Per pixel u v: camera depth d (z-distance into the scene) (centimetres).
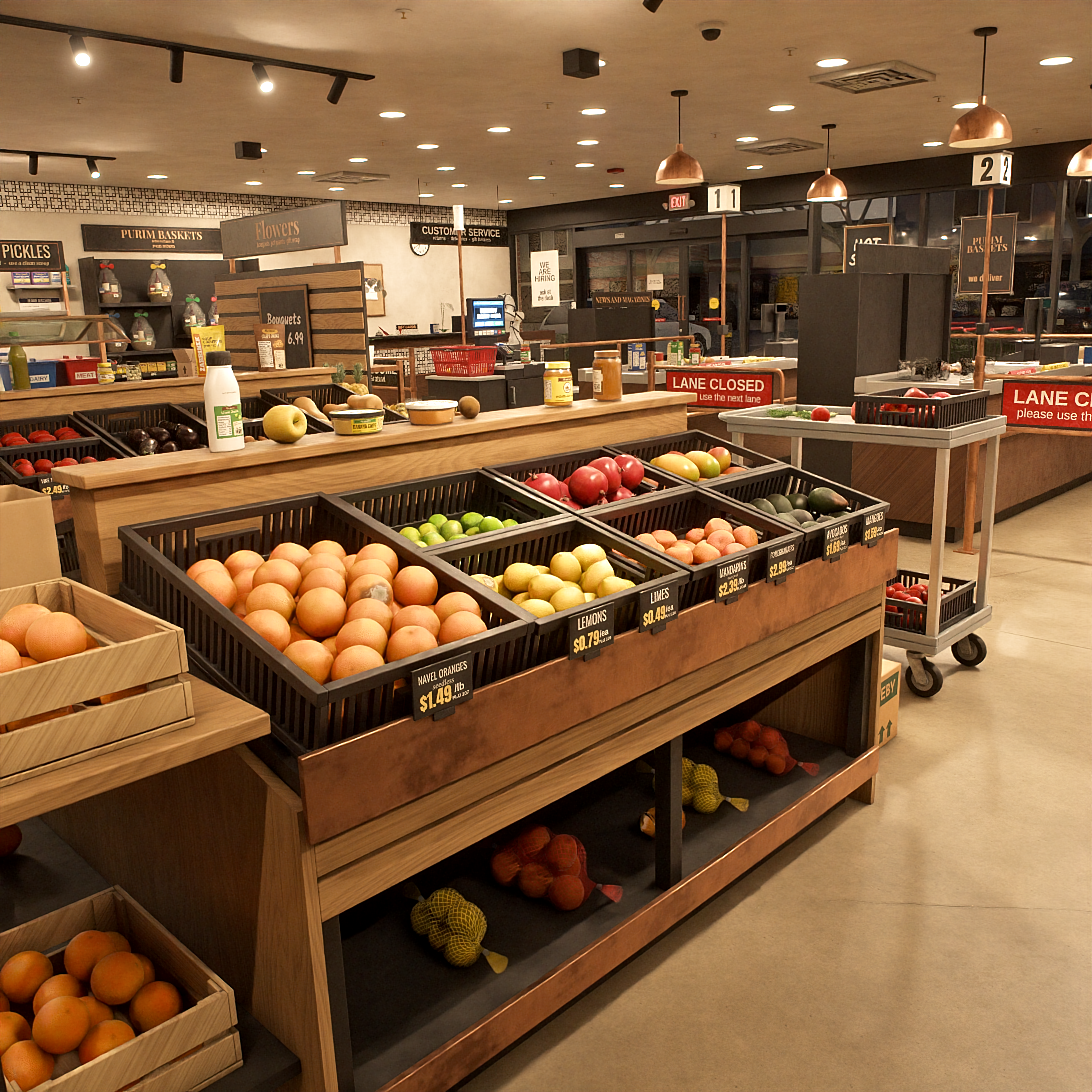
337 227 594.7
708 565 188.4
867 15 511.7
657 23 518.4
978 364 496.7
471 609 157.8
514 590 178.8
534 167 1038.6
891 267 574.1
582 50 565.6
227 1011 140.0
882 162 1065.9
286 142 840.7
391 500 209.9
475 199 1321.3
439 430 214.0
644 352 707.7
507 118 767.2
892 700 296.5
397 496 204.5
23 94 626.6
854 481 568.9
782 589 207.5
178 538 171.3
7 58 540.0
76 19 476.0
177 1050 135.0
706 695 197.0
